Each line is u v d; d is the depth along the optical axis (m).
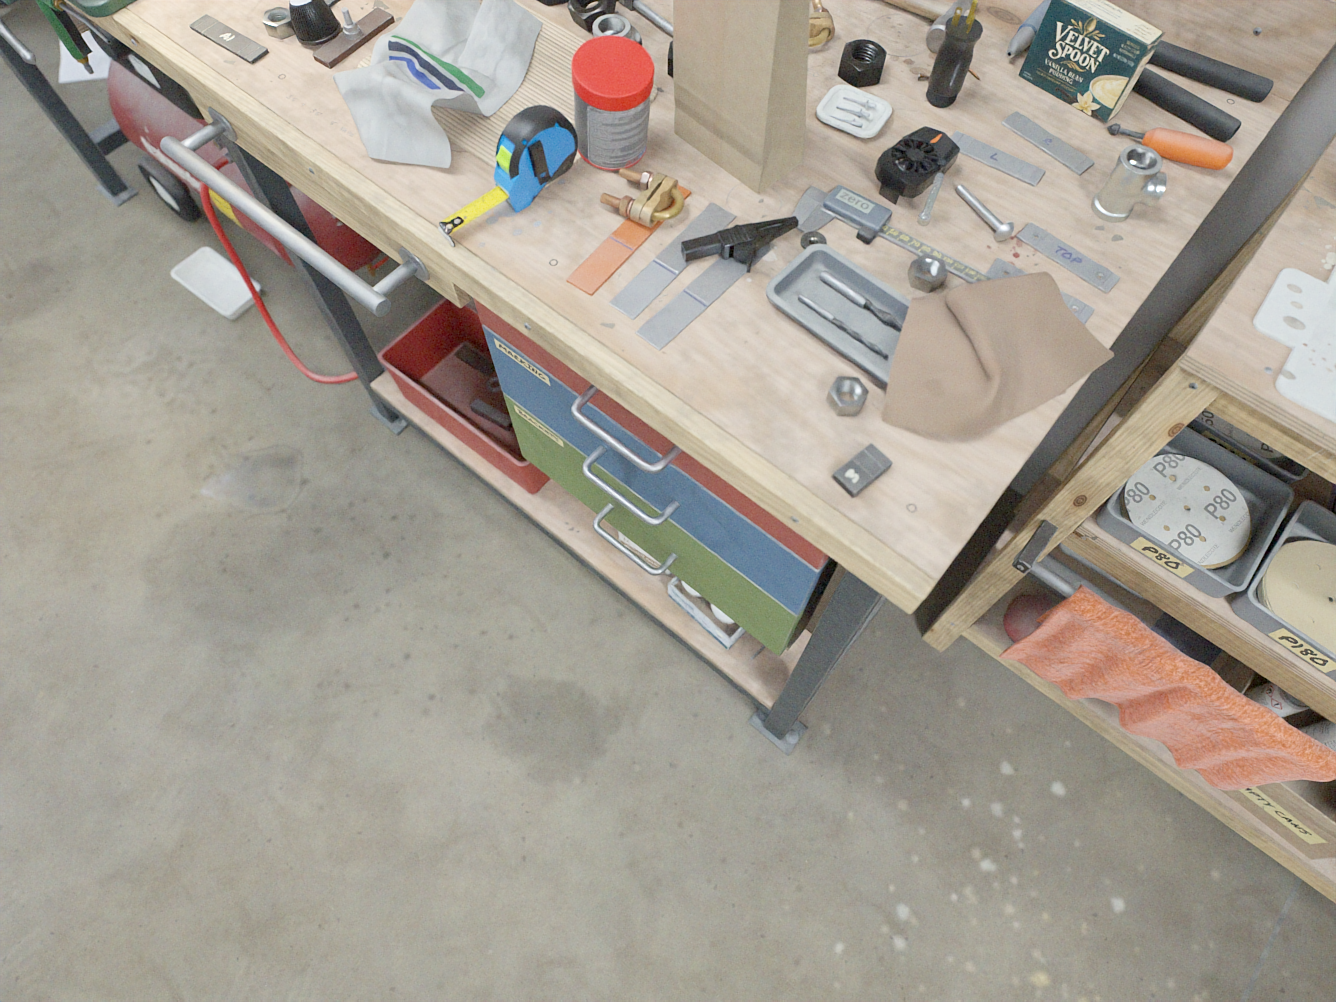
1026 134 0.867
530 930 1.346
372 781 1.444
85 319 1.868
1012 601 1.413
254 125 0.885
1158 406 0.829
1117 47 0.819
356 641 1.552
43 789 1.434
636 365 0.740
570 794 1.438
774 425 0.715
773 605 0.966
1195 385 0.782
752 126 0.769
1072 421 1.463
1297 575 0.990
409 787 1.440
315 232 1.620
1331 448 0.724
